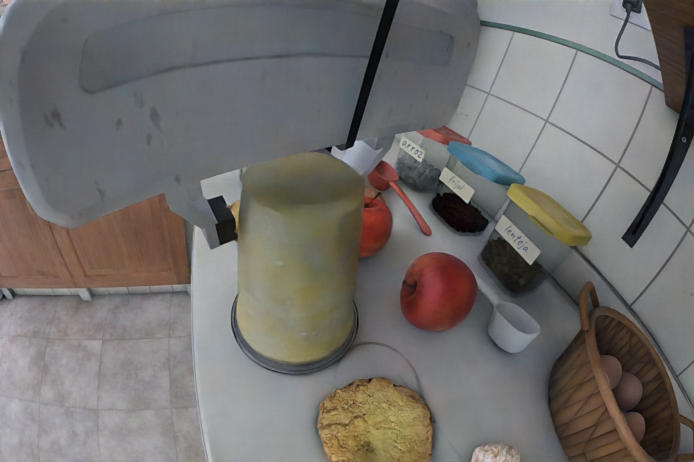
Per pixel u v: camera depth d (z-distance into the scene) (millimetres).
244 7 53
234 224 118
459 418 170
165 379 815
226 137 77
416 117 128
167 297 1083
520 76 405
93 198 59
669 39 74
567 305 331
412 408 160
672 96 144
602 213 309
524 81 400
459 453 148
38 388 505
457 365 209
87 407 589
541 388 205
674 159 186
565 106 340
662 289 216
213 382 148
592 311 201
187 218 97
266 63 68
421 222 365
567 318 306
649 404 153
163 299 1067
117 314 921
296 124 90
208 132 72
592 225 325
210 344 168
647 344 189
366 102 95
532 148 411
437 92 123
